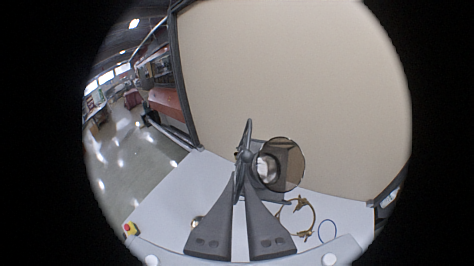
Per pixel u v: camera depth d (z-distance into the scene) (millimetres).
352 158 332
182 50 459
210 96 525
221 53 387
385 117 199
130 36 2910
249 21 283
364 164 308
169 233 332
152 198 460
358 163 324
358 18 124
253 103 438
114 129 2595
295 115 382
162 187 533
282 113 402
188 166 679
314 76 289
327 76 269
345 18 150
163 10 2198
